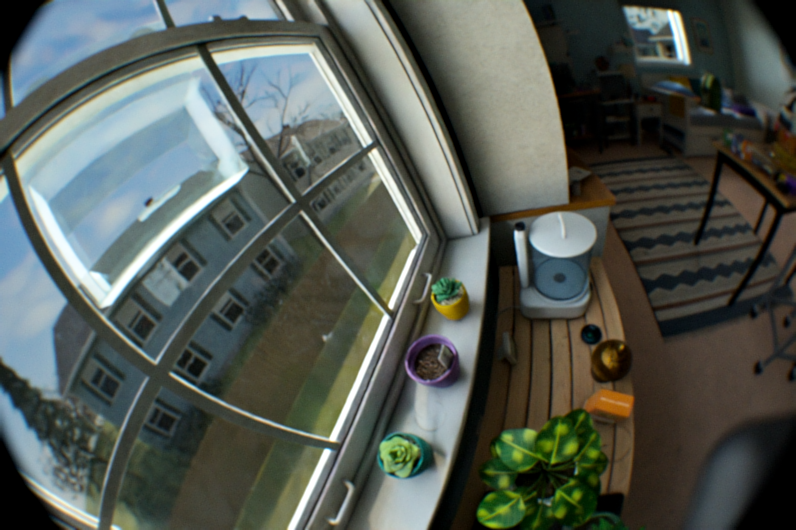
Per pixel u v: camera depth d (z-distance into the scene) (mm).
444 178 507
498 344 527
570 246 362
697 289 513
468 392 306
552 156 466
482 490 270
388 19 289
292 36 228
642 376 528
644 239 946
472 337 381
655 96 1037
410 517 173
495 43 325
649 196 1106
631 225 1077
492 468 230
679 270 659
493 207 646
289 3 232
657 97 1075
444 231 625
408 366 320
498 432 360
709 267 492
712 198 410
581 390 330
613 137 1743
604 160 1741
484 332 631
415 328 432
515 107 420
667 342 525
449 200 546
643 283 798
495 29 299
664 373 453
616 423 230
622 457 169
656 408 384
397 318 403
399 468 200
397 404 340
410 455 210
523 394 399
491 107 443
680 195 886
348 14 274
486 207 656
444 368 306
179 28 79
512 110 428
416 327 434
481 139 512
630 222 1097
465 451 430
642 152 1475
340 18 283
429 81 487
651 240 905
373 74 370
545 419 330
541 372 414
